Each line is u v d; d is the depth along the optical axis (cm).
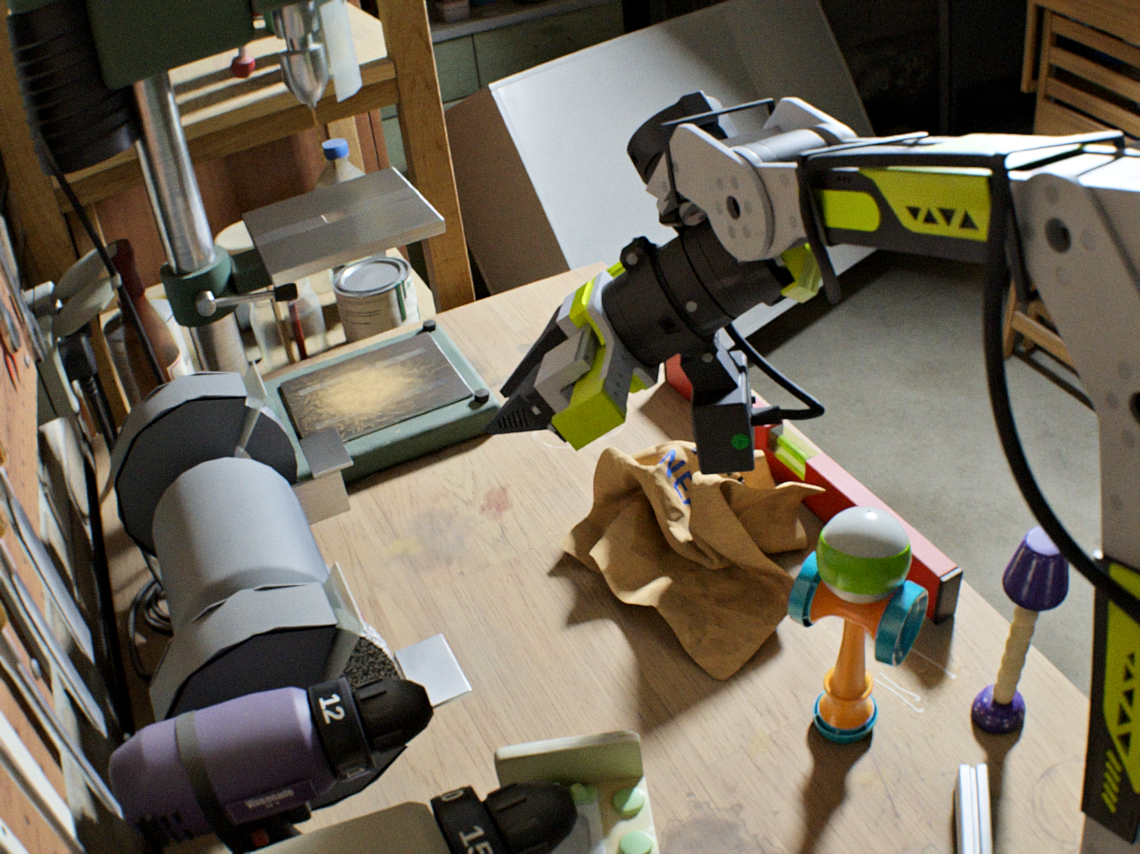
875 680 75.2
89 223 79.3
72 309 81.1
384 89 112.9
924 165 35.9
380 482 101.2
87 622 82.7
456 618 85.7
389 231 92.4
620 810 58.3
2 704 38.0
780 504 86.8
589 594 86.3
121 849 62.9
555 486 97.8
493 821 43.4
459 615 86.0
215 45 79.3
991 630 77.4
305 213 98.4
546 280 129.5
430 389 106.4
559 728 75.6
